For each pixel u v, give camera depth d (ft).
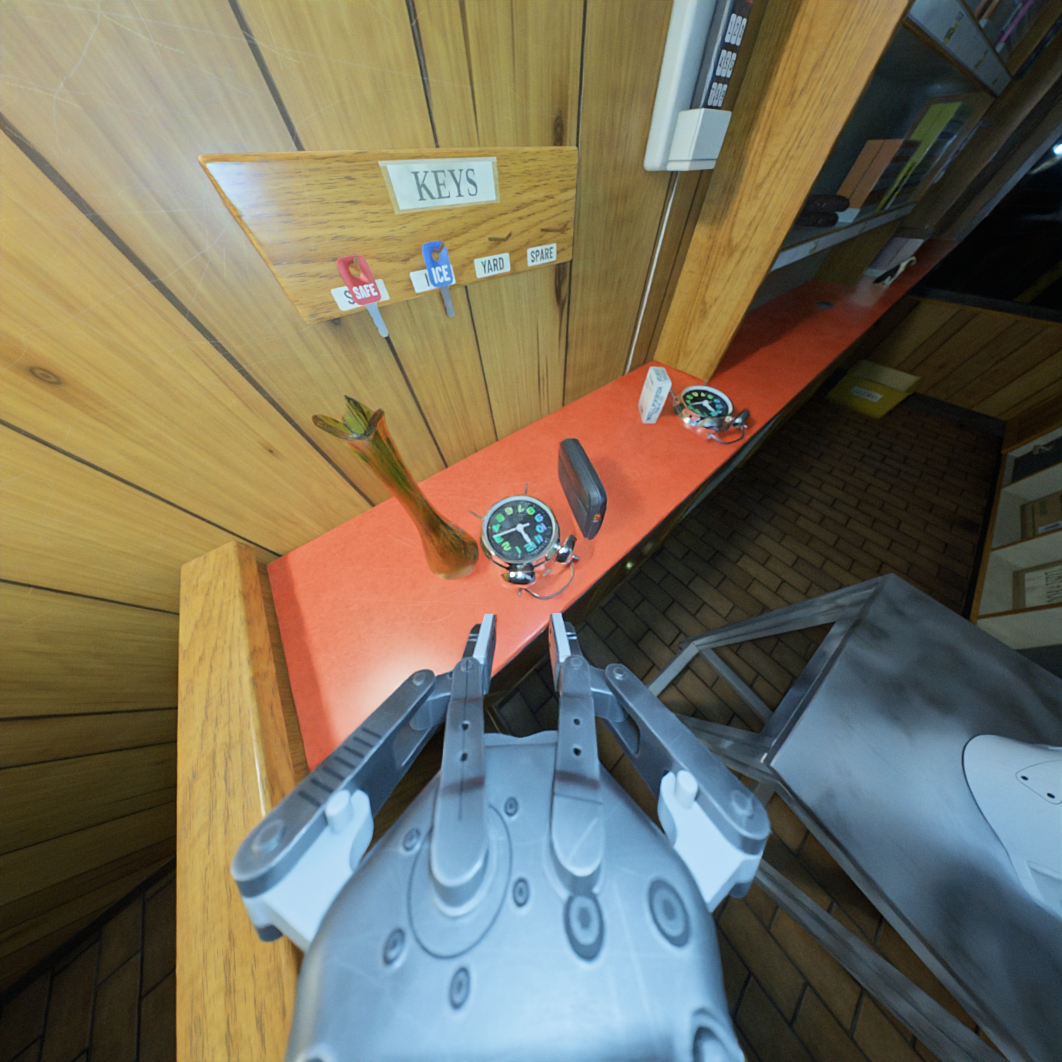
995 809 0.850
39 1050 1.937
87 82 0.440
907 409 6.631
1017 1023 0.652
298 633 1.008
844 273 3.413
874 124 2.138
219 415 0.803
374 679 0.913
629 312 1.716
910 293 5.923
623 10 0.808
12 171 0.445
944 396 6.233
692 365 2.050
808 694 1.111
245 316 0.716
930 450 5.715
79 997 2.071
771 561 4.251
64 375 0.595
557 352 1.536
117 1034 1.976
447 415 1.330
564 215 1.034
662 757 0.266
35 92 0.422
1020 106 3.208
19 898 1.470
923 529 4.535
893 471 5.366
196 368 0.717
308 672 0.929
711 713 3.114
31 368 0.565
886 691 1.080
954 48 1.257
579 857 0.168
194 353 0.699
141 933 2.255
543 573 1.052
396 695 0.309
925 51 1.351
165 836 2.045
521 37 0.716
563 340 1.508
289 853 0.183
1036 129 4.170
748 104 1.219
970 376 5.827
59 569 0.781
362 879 0.172
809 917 1.483
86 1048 1.942
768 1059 1.882
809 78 1.073
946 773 0.930
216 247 0.621
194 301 0.648
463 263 0.921
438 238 0.835
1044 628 2.899
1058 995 0.673
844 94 1.037
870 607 1.284
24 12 0.388
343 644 0.982
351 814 0.215
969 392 5.944
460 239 0.873
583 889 0.165
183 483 0.846
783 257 1.500
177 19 0.454
